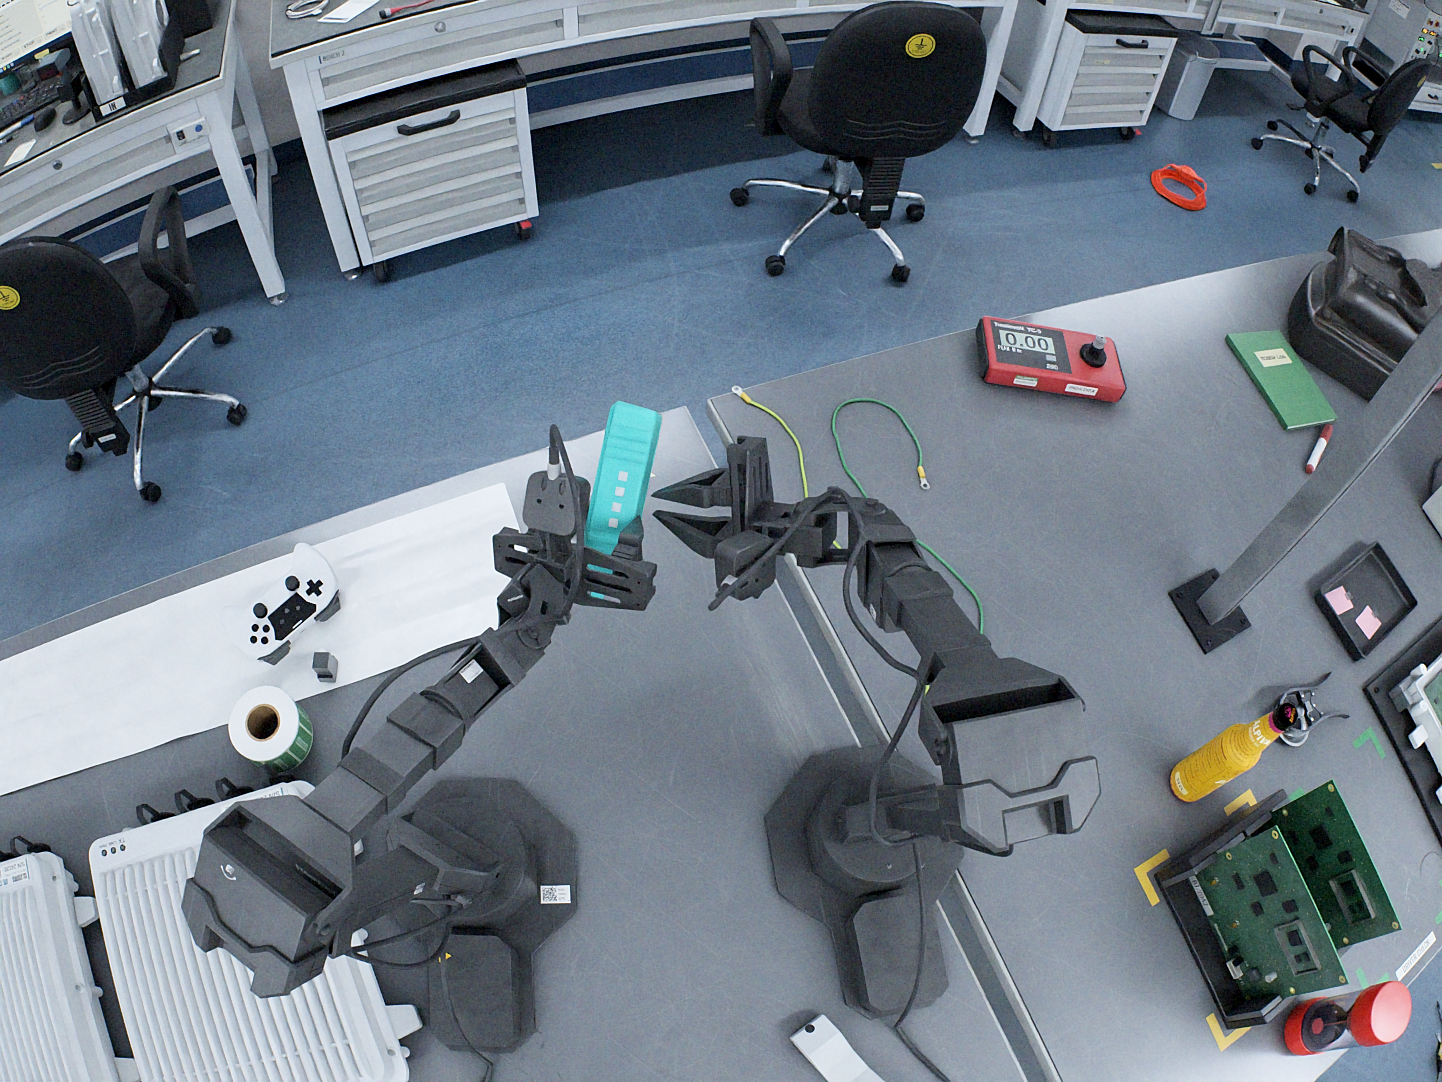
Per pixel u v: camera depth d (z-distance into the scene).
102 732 0.908
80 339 1.568
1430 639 1.039
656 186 2.809
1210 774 0.859
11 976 0.645
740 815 0.919
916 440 1.189
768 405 1.214
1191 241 2.876
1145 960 0.828
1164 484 1.178
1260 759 0.956
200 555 2.009
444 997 0.749
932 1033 0.794
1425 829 0.890
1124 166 3.110
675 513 0.882
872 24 1.772
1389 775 0.937
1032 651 1.032
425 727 0.597
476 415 2.266
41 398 1.666
